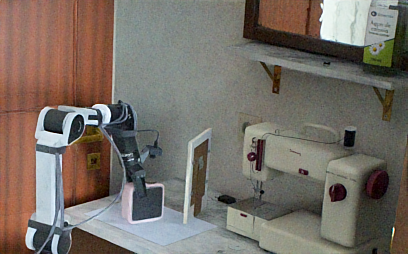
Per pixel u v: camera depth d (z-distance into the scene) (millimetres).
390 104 2437
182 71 2932
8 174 2769
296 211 2579
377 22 2299
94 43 2740
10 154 2750
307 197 2704
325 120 2597
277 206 2608
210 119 2897
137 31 3029
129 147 2569
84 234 2714
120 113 2525
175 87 2969
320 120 2609
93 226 2659
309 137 2443
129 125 2544
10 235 2848
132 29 3043
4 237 2842
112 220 2694
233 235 2612
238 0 2712
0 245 2845
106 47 2760
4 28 2615
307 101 2625
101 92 2805
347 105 2536
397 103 2427
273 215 2548
